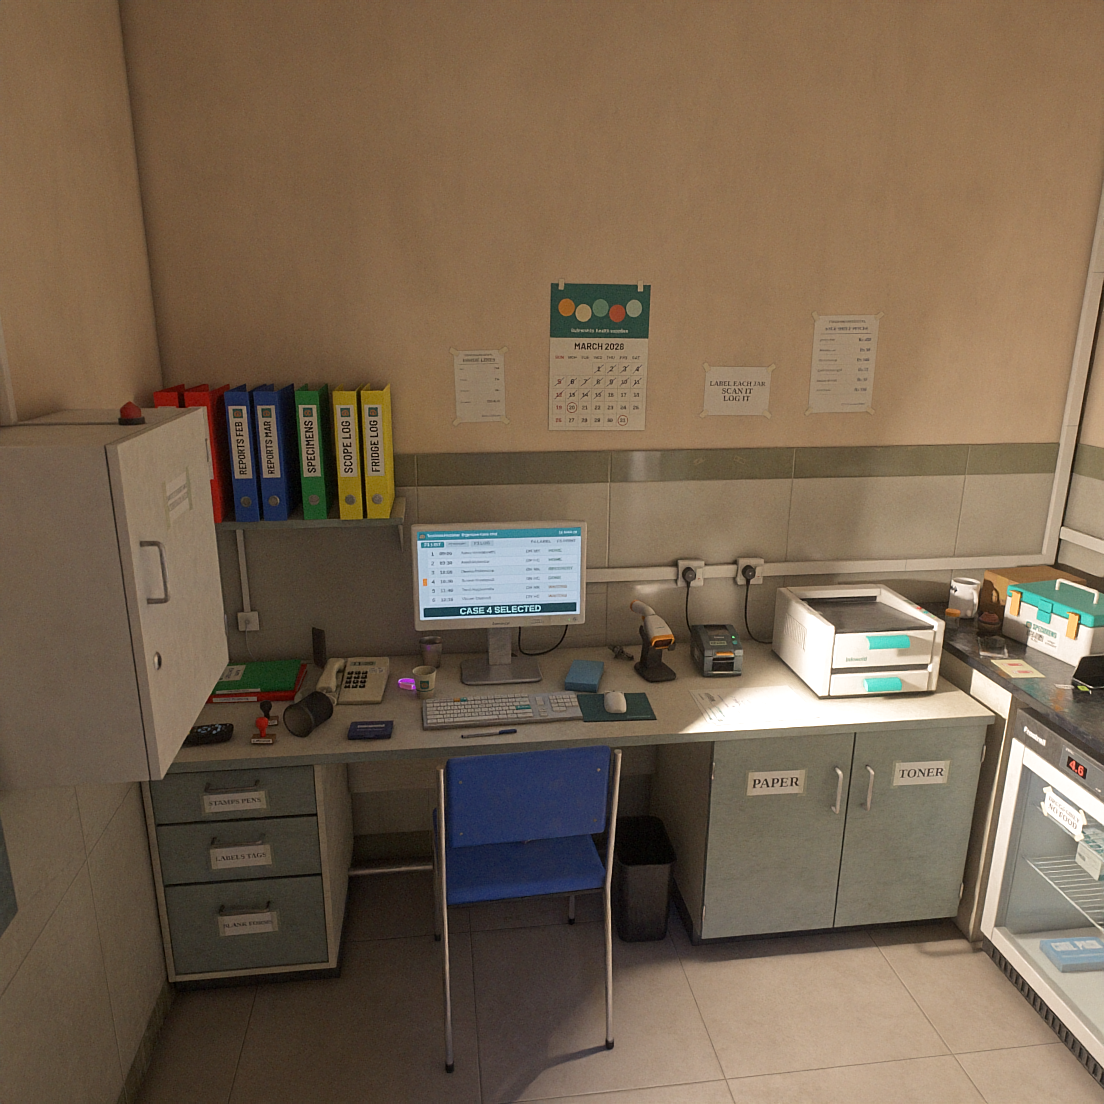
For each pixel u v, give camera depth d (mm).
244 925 2299
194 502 1741
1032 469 2878
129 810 2077
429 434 2599
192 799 2182
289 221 2390
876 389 2739
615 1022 2291
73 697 1427
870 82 2484
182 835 2205
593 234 2501
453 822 1987
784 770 2354
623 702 2384
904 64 2482
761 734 2302
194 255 2383
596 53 2372
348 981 2427
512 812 2005
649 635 2569
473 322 2526
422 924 2653
